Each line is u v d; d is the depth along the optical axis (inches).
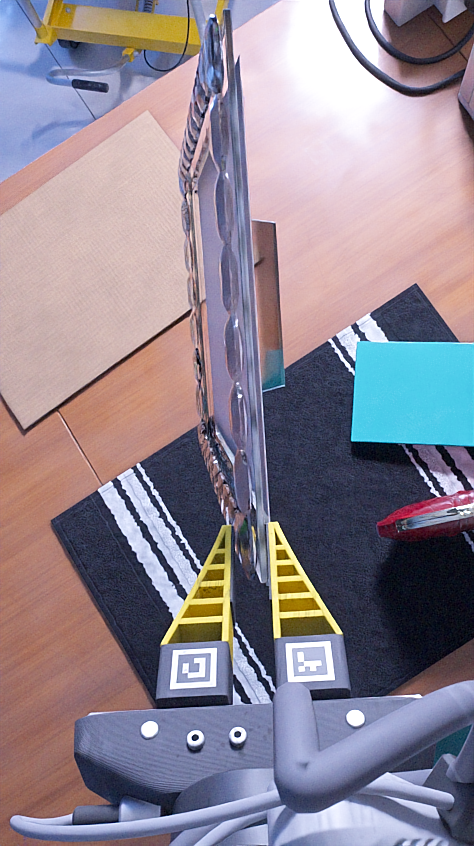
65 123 71.07
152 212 30.05
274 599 11.04
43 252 30.29
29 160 70.86
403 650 26.33
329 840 5.58
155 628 27.39
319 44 30.64
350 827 5.62
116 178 30.46
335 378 28.16
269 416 28.21
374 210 29.24
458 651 26.30
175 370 29.07
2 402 29.64
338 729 9.00
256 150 30.19
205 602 11.12
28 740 27.41
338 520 27.29
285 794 3.54
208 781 8.28
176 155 30.34
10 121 71.75
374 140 29.71
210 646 10.35
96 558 28.04
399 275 28.71
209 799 8.10
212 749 8.92
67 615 28.00
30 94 71.99
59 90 71.71
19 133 71.44
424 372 27.32
